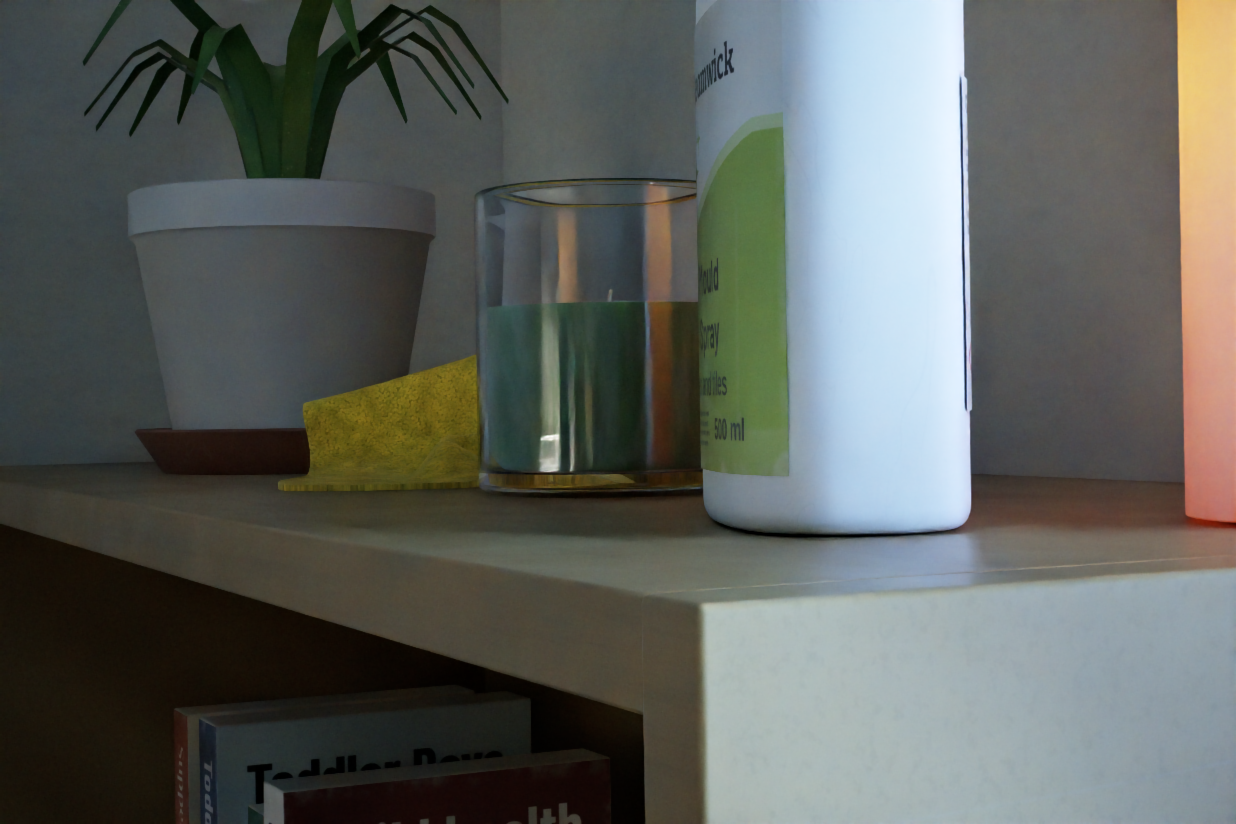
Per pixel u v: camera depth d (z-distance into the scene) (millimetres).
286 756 905
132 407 1049
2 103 1020
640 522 448
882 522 386
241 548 474
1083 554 338
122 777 1007
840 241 385
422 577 364
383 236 819
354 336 817
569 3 1060
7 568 983
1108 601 298
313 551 423
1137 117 660
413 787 833
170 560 538
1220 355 401
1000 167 726
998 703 289
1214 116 402
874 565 323
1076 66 687
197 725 953
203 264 803
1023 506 487
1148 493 540
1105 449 677
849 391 385
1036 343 709
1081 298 687
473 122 1136
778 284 390
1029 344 713
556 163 1078
